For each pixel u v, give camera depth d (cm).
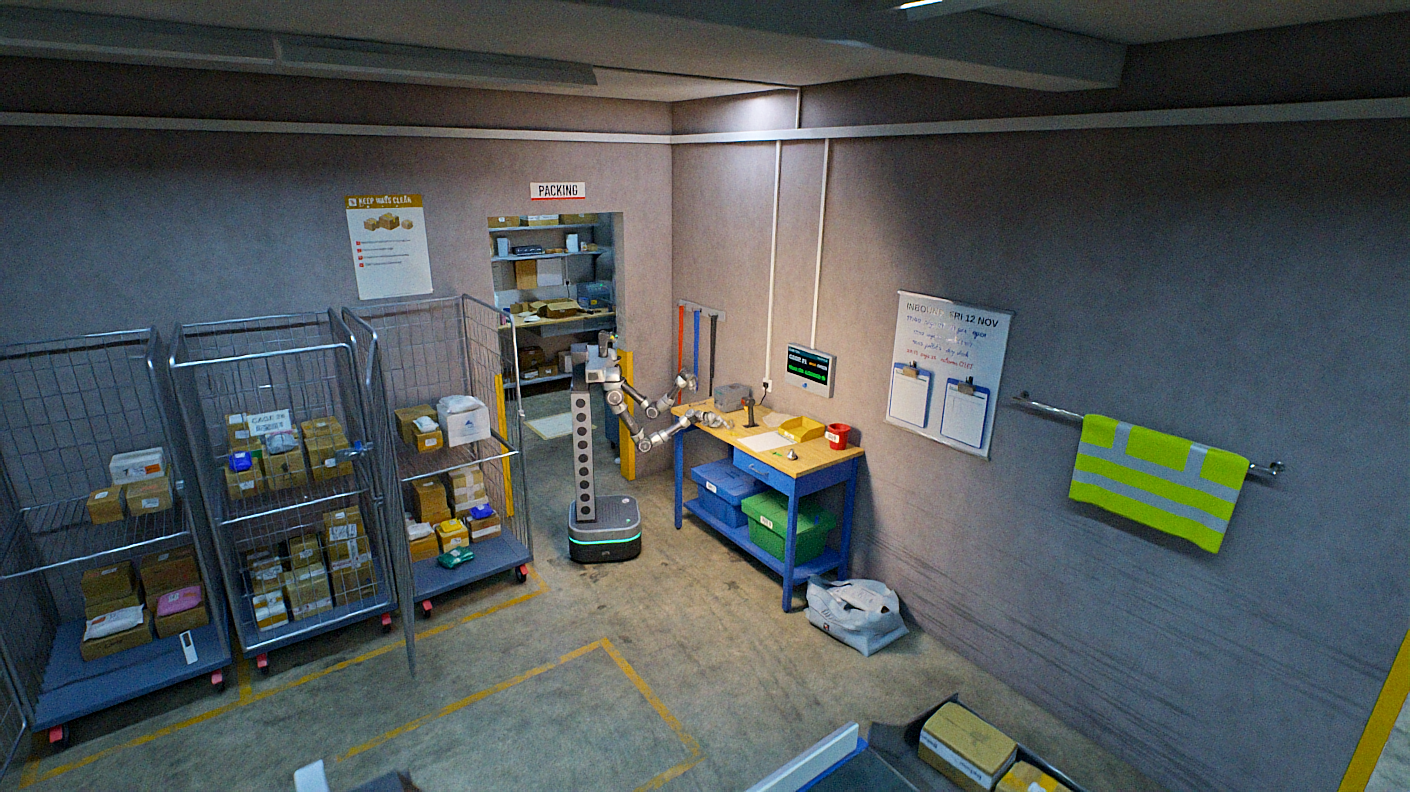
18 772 281.3
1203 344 239.1
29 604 339.0
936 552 353.5
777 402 437.8
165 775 280.4
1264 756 246.7
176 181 327.6
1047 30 210.6
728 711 315.3
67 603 348.1
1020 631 320.8
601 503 454.7
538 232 757.0
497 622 375.3
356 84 360.2
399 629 369.0
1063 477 289.9
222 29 221.4
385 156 377.7
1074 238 268.4
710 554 442.2
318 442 350.6
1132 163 247.0
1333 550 219.9
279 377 376.8
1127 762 289.4
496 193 419.3
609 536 423.1
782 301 416.3
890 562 381.6
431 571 388.5
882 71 313.1
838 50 172.1
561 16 134.7
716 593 402.1
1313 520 222.7
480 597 396.7
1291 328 218.4
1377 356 203.1
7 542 289.8
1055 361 283.6
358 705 317.2
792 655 351.7
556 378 746.8
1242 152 220.6
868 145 342.1
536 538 459.6
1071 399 281.0
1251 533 237.5
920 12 156.4
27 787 274.6
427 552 400.1
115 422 339.3
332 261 376.5
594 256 802.5
